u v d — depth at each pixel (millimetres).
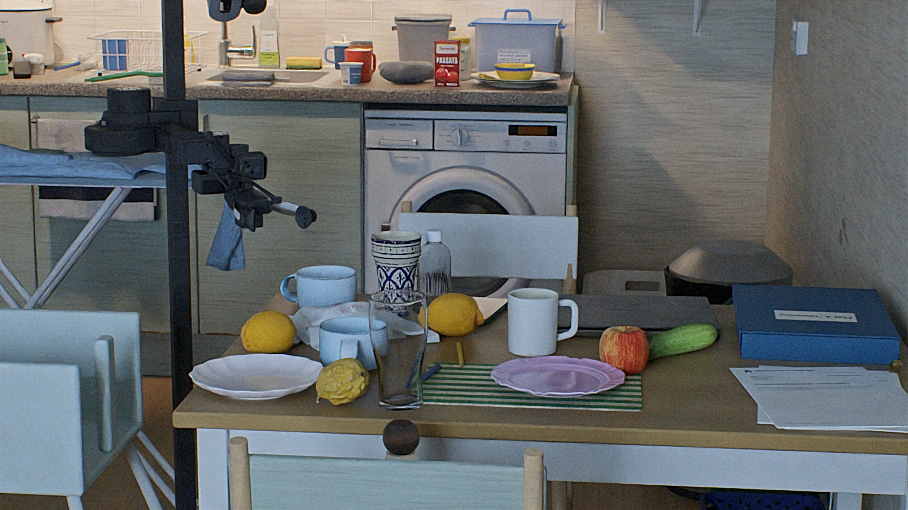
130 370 2920
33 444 2607
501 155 4884
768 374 2555
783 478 2340
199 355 5152
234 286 5028
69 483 2615
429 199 4893
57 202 4953
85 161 3682
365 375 2394
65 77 5074
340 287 2908
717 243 4158
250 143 4929
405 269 2904
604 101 5380
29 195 5029
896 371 2595
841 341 2631
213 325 5060
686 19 5300
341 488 1935
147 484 2964
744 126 5354
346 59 5000
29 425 2601
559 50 5354
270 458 1934
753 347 2652
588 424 2321
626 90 5366
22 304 5105
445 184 4871
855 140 3466
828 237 3849
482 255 3430
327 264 4985
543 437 2318
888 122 3058
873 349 2627
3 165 3655
